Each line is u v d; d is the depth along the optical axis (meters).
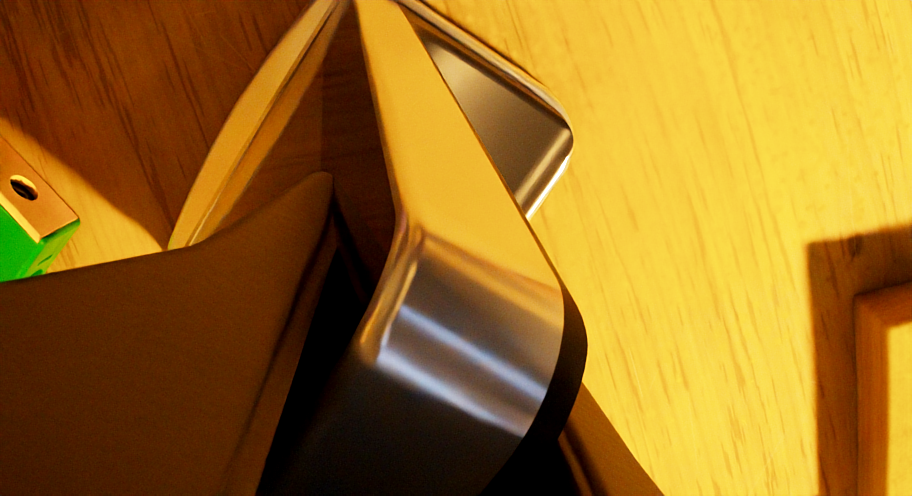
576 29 0.166
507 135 0.152
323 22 0.149
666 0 0.163
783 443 0.187
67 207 0.183
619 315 0.182
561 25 0.166
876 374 0.166
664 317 0.181
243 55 0.172
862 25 0.160
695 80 0.167
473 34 0.168
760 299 0.178
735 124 0.168
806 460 0.188
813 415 0.185
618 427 0.189
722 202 0.173
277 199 0.053
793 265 0.175
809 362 0.181
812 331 0.179
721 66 0.165
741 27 0.163
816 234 0.173
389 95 0.065
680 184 0.173
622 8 0.164
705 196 0.173
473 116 0.150
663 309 0.180
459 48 0.147
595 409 0.051
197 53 0.173
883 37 0.160
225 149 0.167
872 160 0.168
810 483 0.190
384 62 0.079
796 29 0.162
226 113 0.176
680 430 0.188
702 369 0.184
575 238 0.178
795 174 0.170
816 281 0.176
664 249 0.177
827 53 0.162
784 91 0.165
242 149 0.162
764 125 0.168
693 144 0.170
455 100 0.085
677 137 0.170
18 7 0.173
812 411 0.185
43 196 0.178
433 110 0.071
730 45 0.164
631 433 0.189
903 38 0.160
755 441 0.188
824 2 0.160
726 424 0.187
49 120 0.179
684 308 0.180
